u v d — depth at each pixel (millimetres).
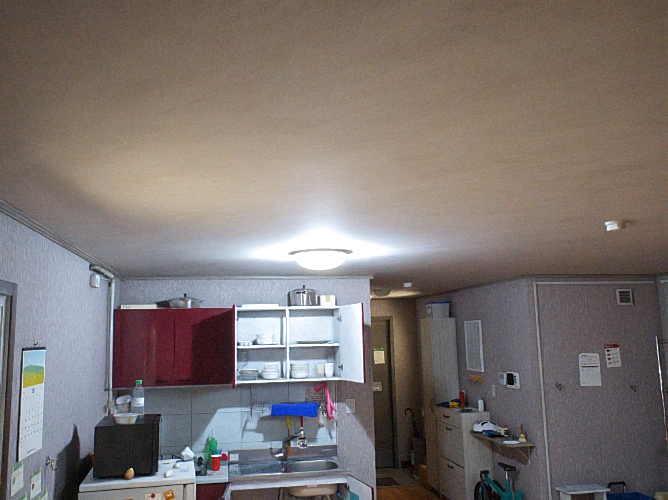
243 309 4805
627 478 5466
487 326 6391
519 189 2230
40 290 2761
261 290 5141
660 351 5717
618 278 5756
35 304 2688
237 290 5105
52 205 2316
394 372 8579
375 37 1065
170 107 1365
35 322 2689
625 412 5560
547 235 3321
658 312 5776
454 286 6810
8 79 1201
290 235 3127
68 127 1477
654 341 5722
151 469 3172
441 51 1124
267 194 2218
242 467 4688
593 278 5709
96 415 3994
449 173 1984
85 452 3678
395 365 8601
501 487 5836
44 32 1022
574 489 5171
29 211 2412
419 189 2195
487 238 3378
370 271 4992
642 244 3763
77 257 3459
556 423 5426
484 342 6463
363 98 1339
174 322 4660
